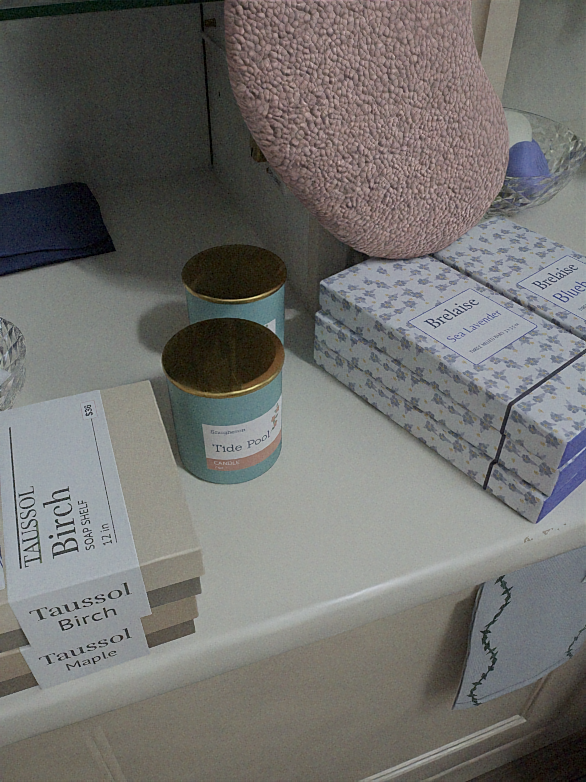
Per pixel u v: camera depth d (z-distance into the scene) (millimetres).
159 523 334
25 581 308
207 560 422
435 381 461
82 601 318
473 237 568
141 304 626
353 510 452
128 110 762
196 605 363
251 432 437
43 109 729
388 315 484
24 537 326
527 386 428
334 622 411
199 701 524
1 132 729
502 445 437
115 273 665
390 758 792
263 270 509
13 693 358
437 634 604
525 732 906
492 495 462
